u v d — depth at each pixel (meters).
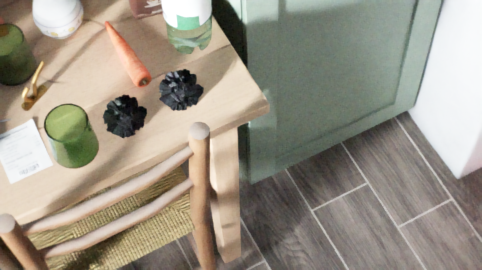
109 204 1.402
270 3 1.634
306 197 2.292
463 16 1.902
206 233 1.809
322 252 2.211
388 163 2.336
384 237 2.227
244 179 2.307
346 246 2.217
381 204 2.275
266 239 2.234
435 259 2.192
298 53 1.844
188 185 1.566
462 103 2.087
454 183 2.300
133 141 1.512
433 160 2.337
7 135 1.525
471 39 1.912
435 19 2.000
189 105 1.540
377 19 1.889
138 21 1.646
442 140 2.287
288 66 1.867
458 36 1.967
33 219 1.468
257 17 1.650
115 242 1.756
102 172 1.483
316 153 2.272
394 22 1.936
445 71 2.104
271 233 2.242
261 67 1.801
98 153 1.502
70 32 1.601
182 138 1.513
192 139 1.404
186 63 1.595
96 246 1.750
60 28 1.580
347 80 2.048
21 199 1.460
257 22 1.664
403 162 2.337
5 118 1.543
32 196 1.462
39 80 1.583
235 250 2.160
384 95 2.211
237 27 1.712
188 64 1.592
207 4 1.503
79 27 1.643
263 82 1.854
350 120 2.231
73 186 1.470
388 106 2.261
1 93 1.571
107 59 1.603
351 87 2.087
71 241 1.511
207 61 1.594
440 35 2.050
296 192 2.300
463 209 2.260
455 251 2.201
